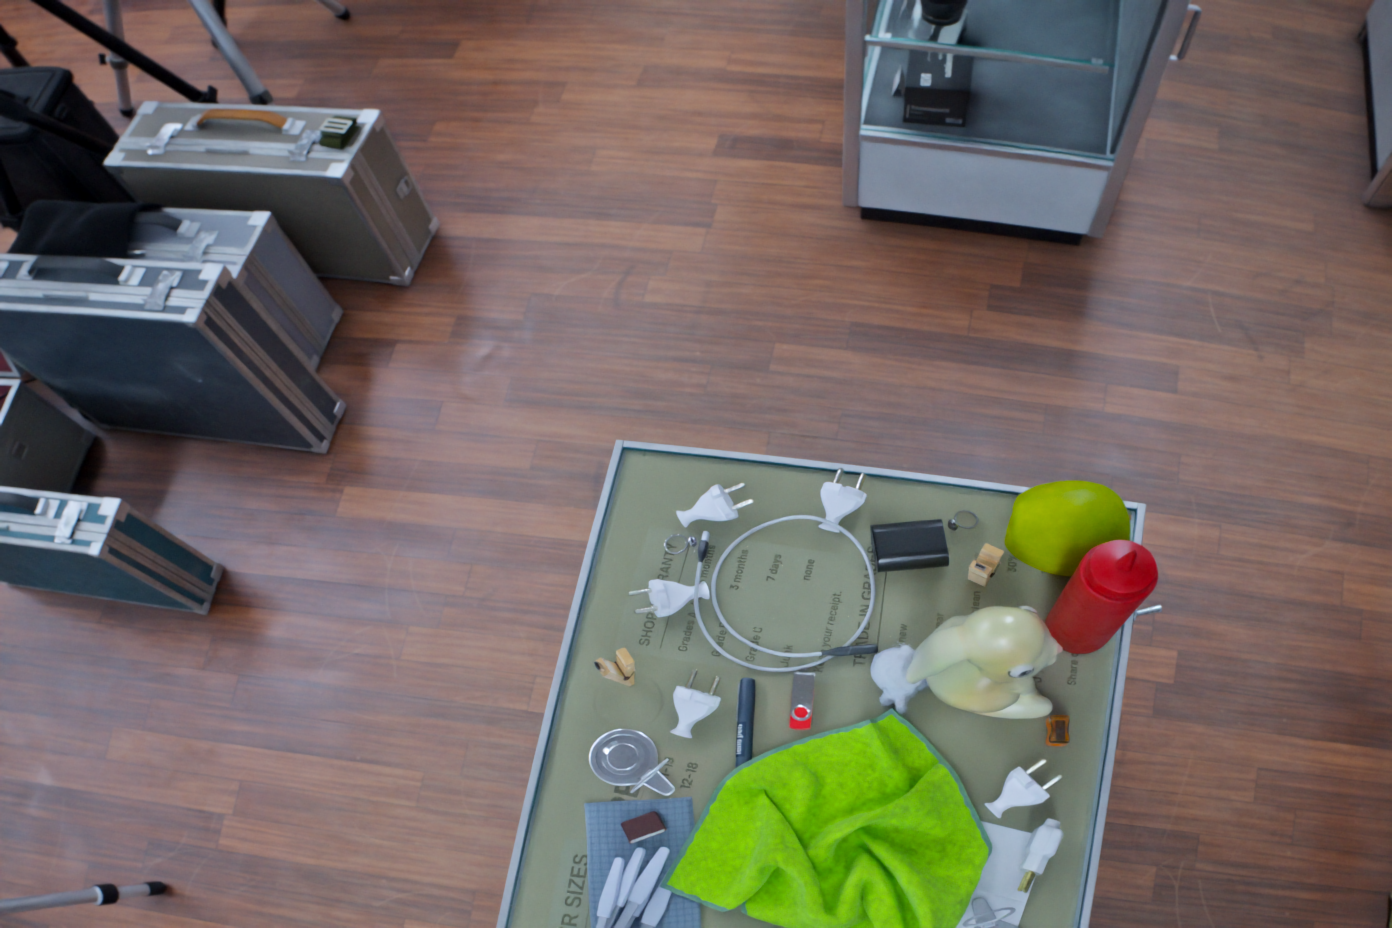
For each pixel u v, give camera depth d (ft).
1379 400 6.811
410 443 6.740
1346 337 6.900
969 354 6.851
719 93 7.275
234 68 6.326
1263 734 6.392
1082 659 3.361
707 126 7.213
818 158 7.153
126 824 6.286
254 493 6.684
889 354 6.849
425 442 6.741
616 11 7.451
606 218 7.058
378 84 7.329
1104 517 3.135
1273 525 6.638
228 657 6.480
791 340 6.868
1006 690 3.099
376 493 6.677
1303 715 6.413
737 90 7.280
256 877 6.230
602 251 7.006
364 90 7.320
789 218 7.053
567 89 7.293
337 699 6.430
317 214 6.179
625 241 7.020
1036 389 6.805
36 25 7.571
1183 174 7.146
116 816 6.295
